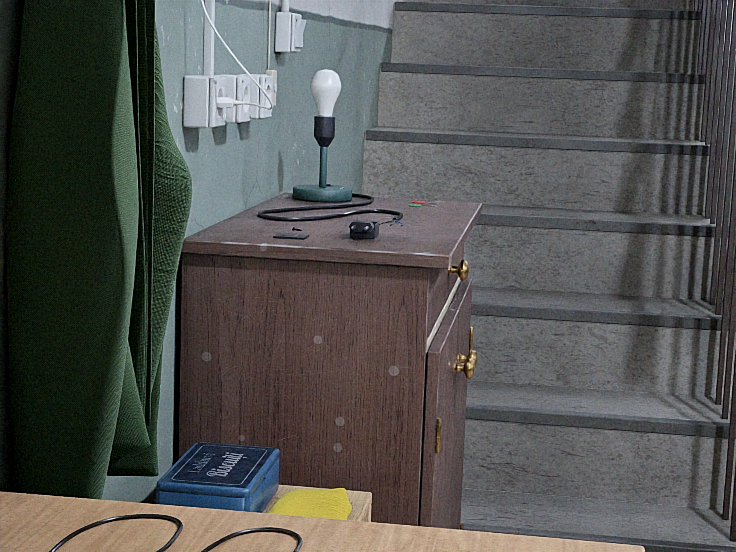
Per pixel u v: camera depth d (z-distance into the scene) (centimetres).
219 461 178.6
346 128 338.3
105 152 128.7
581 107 385.8
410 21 414.7
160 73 138.7
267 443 194.1
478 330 320.4
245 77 208.4
